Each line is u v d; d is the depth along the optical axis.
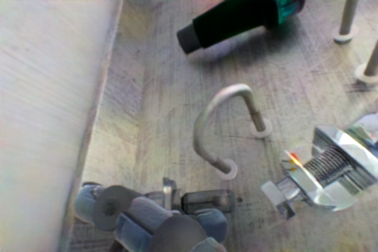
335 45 0.169
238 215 0.149
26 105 0.148
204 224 0.098
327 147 0.073
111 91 0.211
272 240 0.133
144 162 0.213
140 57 0.283
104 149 0.184
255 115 0.136
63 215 0.152
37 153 0.146
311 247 0.122
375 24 0.161
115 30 0.246
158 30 0.313
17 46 0.152
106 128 0.192
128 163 0.208
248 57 0.207
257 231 0.139
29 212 0.133
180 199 0.144
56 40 0.184
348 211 0.121
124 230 0.070
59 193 0.153
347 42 0.164
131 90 0.244
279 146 0.156
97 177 0.169
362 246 0.112
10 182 0.128
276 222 0.136
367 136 0.062
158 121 0.229
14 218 0.125
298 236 0.127
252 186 0.153
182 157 0.193
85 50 0.213
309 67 0.172
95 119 0.184
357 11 0.173
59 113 0.169
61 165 0.160
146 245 0.065
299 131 0.153
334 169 0.066
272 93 0.177
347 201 0.071
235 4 0.184
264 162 0.156
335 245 0.118
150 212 0.072
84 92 0.198
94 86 0.212
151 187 0.195
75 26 0.209
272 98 0.175
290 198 0.067
